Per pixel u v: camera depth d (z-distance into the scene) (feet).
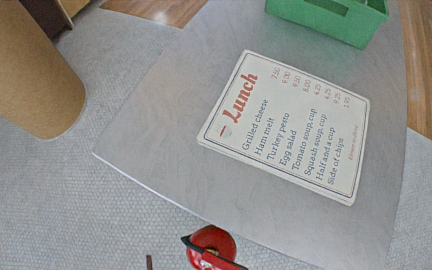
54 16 5.039
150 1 6.307
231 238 1.919
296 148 1.177
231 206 1.070
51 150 4.231
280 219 1.041
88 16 6.130
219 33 1.556
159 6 6.172
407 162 4.172
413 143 4.372
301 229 1.017
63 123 4.177
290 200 1.080
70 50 5.488
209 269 1.716
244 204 1.074
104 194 3.898
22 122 3.432
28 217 3.582
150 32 5.667
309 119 1.251
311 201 1.076
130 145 1.196
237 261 3.461
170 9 6.092
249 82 1.351
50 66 3.374
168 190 1.098
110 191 3.928
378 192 1.082
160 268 3.378
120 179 4.034
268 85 1.344
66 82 3.931
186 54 1.468
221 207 1.067
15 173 3.961
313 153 1.165
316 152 1.167
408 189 3.906
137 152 1.179
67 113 4.156
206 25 1.593
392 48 1.584
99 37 5.656
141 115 1.273
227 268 1.414
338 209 1.053
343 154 1.161
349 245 0.968
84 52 5.425
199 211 1.058
